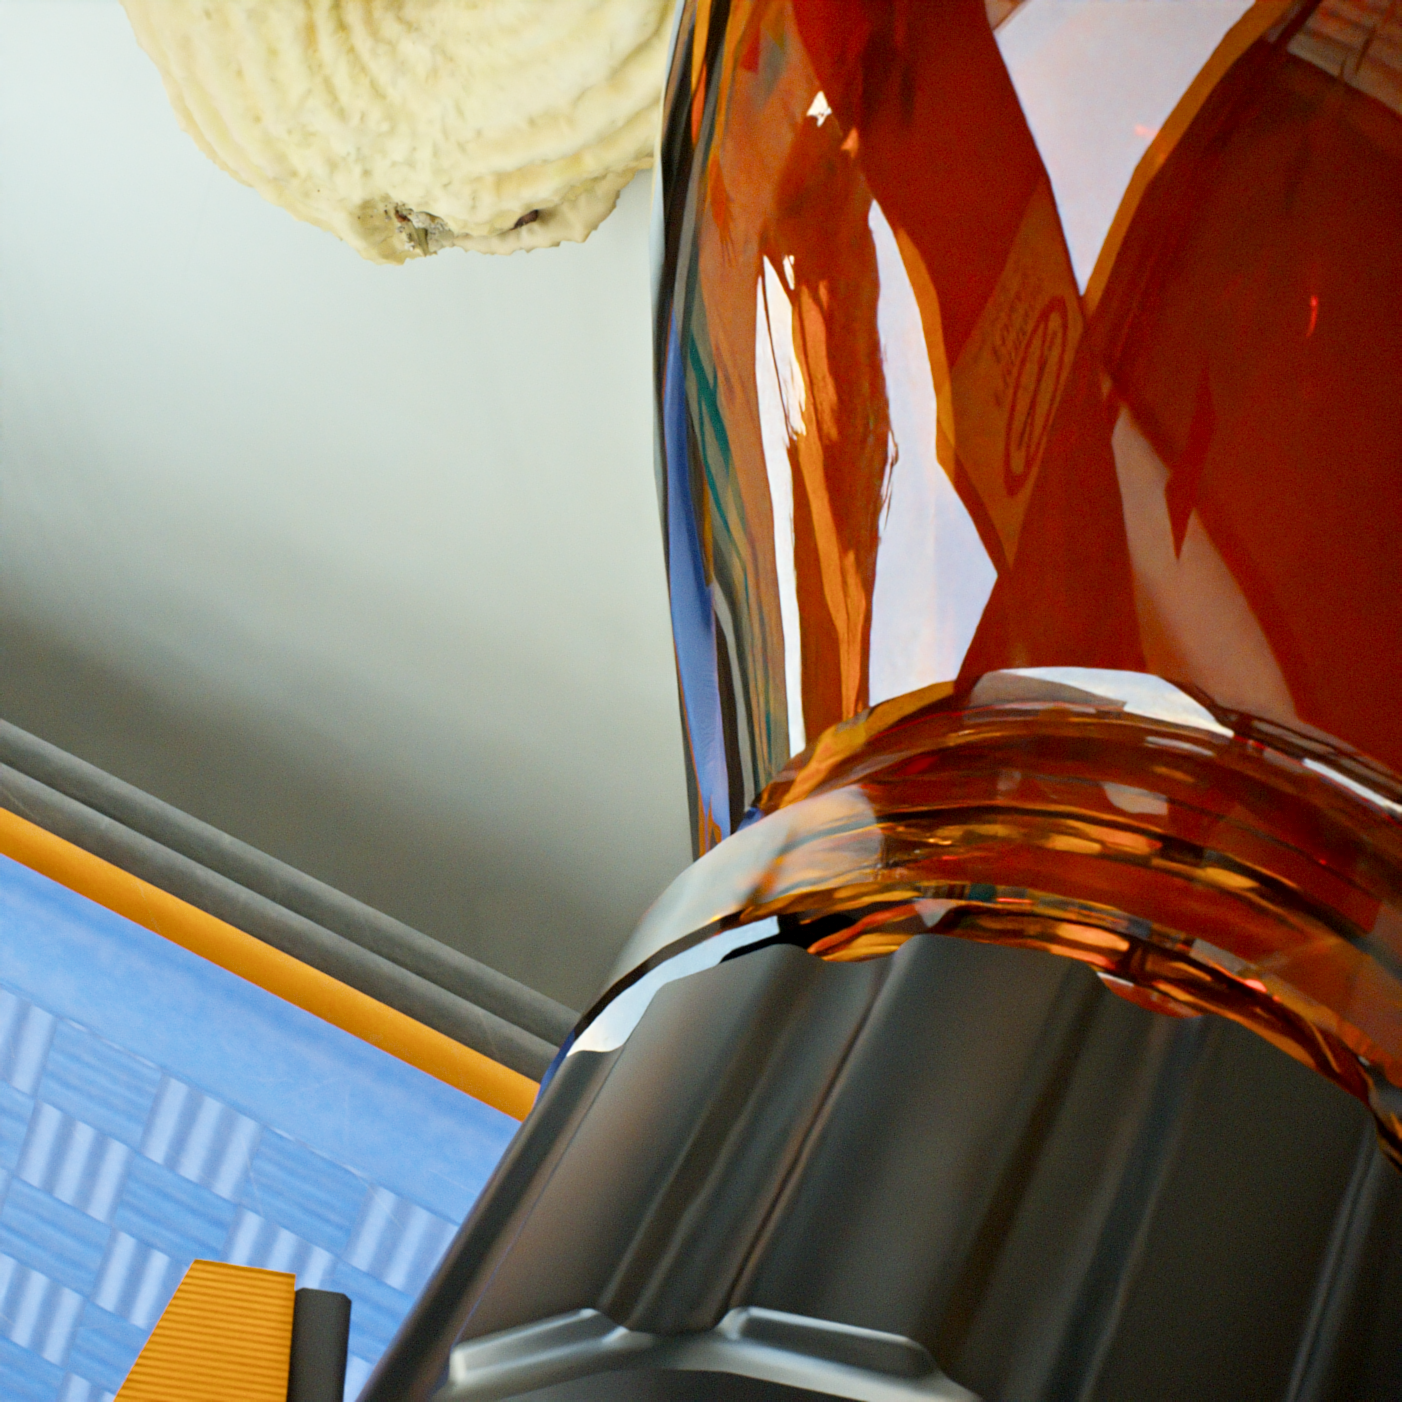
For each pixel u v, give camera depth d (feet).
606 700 1.120
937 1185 0.282
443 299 1.068
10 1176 1.246
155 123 1.076
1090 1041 0.301
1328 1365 0.283
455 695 1.143
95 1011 1.089
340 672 1.156
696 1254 0.284
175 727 1.196
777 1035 0.308
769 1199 0.287
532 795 1.151
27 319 1.133
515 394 1.075
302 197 1.006
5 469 1.168
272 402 1.112
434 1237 1.180
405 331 1.079
